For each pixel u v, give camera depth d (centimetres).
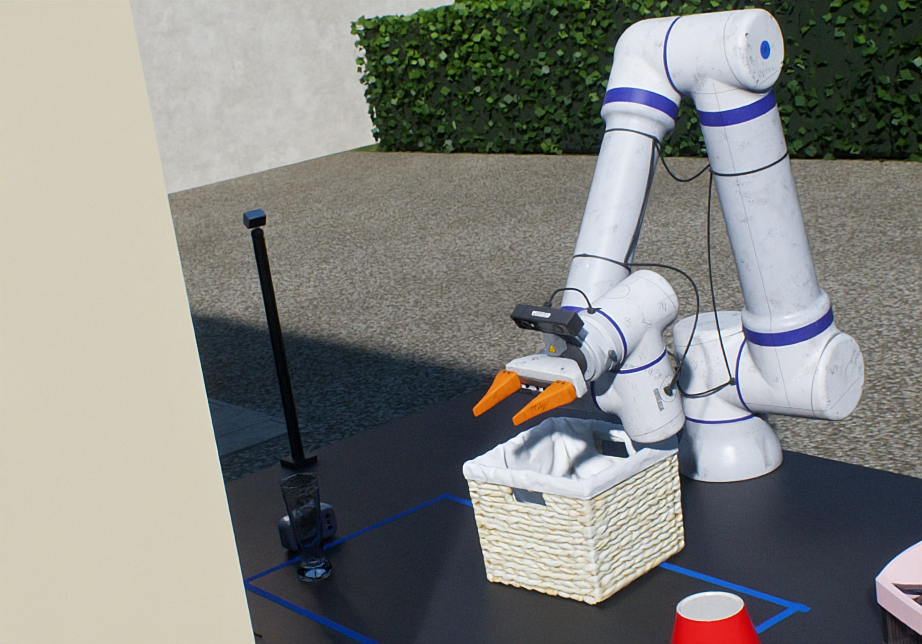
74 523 145.6
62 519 144.8
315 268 979.7
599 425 257.6
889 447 512.7
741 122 246.0
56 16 139.5
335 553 273.7
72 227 142.5
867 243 813.6
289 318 846.9
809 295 259.9
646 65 250.8
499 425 332.5
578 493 230.9
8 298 139.4
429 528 278.7
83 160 142.5
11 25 137.0
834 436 531.1
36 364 141.7
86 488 146.1
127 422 148.0
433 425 339.7
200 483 153.7
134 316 147.4
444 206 1144.1
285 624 246.8
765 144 248.1
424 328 776.5
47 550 144.2
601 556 234.8
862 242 817.7
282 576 266.9
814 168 1064.1
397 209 1163.7
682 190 1057.4
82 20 141.1
